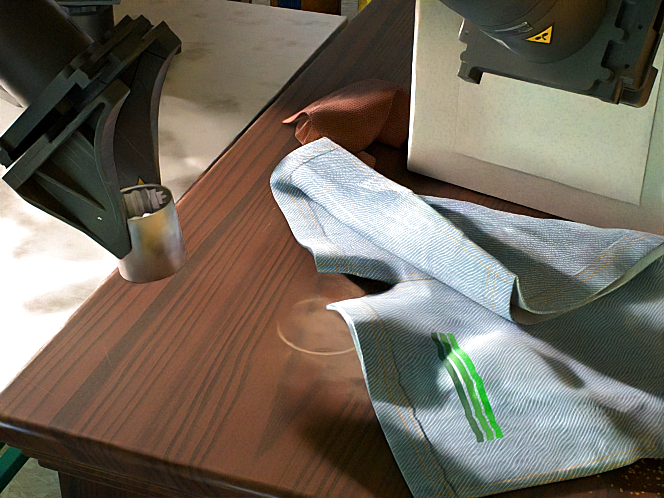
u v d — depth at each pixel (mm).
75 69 656
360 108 978
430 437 678
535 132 872
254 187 930
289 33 1280
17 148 695
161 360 740
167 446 672
